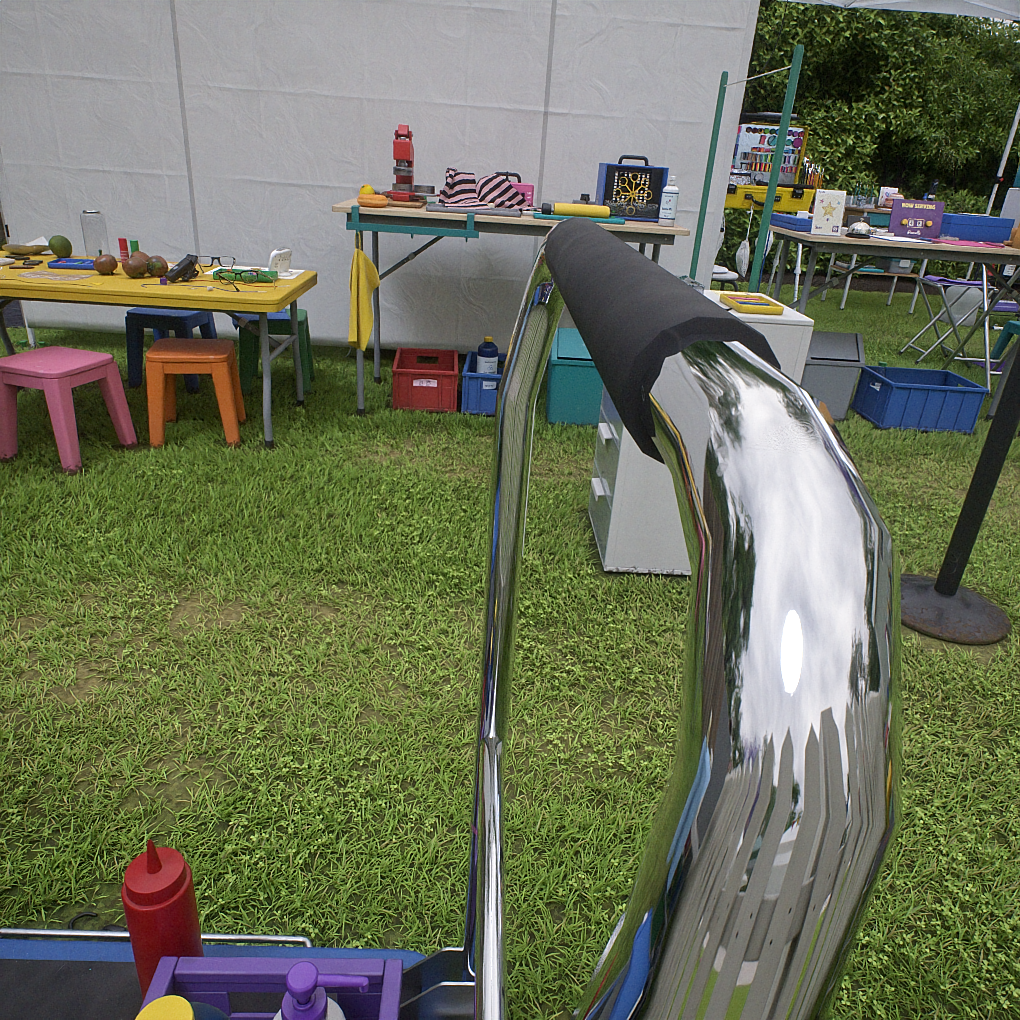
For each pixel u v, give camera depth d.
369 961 0.635
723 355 0.124
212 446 2.443
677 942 0.082
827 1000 0.081
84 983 0.721
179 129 3.044
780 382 0.109
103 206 3.159
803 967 0.078
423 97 3.011
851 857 0.077
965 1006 0.940
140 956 0.645
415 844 1.119
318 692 1.400
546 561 1.930
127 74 2.959
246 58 2.944
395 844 1.098
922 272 5.781
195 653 1.491
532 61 2.965
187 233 3.210
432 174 3.130
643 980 0.085
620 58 2.965
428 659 1.522
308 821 1.124
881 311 5.869
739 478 0.096
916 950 1.001
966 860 1.144
